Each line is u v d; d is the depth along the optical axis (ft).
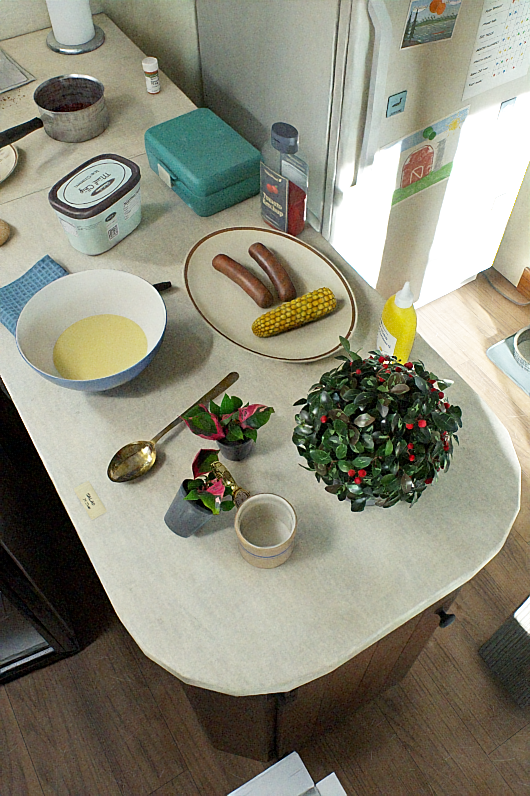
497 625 5.809
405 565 2.995
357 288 3.977
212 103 6.907
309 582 2.954
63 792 5.113
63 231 4.285
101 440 3.383
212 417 3.109
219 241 4.128
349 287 3.854
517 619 4.834
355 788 5.114
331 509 3.155
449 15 4.818
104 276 3.664
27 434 6.419
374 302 3.911
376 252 6.406
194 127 4.447
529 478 6.629
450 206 6.521
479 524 3.106
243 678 2.726
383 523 3.112
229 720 3.907
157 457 3.324
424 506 3.160
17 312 3.819
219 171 4.176
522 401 7.160
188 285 3.886
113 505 3.175
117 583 2.958
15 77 5.280
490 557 3.047
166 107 5.077
